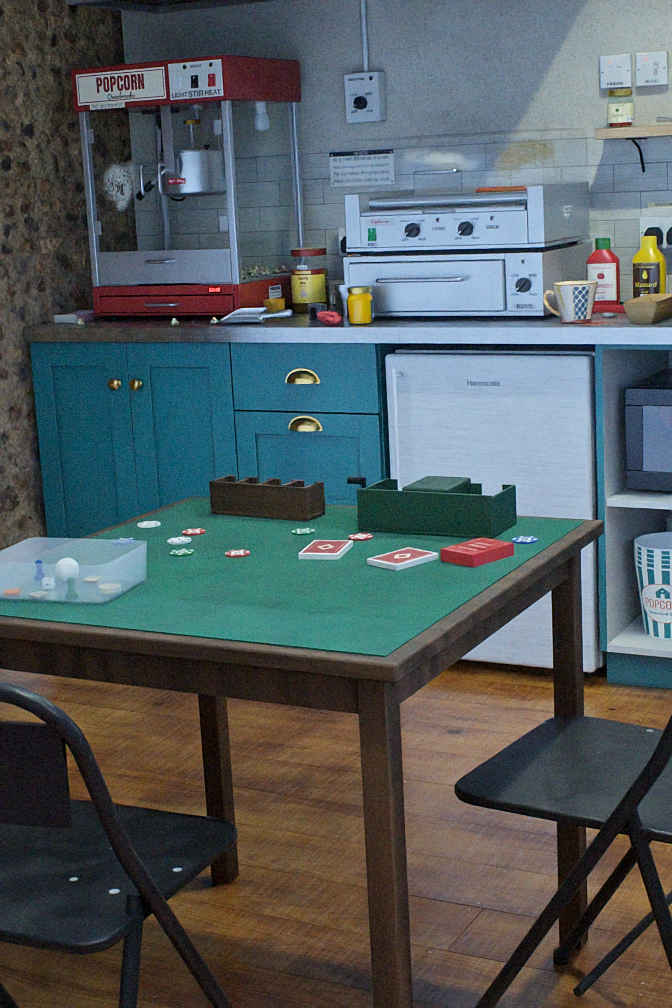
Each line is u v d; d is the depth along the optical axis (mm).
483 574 2253
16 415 4589
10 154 4504
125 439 4472
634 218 4289
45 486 4641
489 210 3985
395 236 4123
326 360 4121
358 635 1991
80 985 2637
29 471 4651
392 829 1958
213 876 3001
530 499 3949
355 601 2148
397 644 1945
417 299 4092
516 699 3931
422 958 2669
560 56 4298
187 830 2124
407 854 3077
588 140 4302
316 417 4170
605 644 3945
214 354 4276
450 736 3701
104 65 4879
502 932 2744
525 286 3944
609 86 4228
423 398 4028
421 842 3128
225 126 4288
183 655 2012
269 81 4444
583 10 4243
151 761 3641
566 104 4318
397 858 1975
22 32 4521
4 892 1965
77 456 4573
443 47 4447
